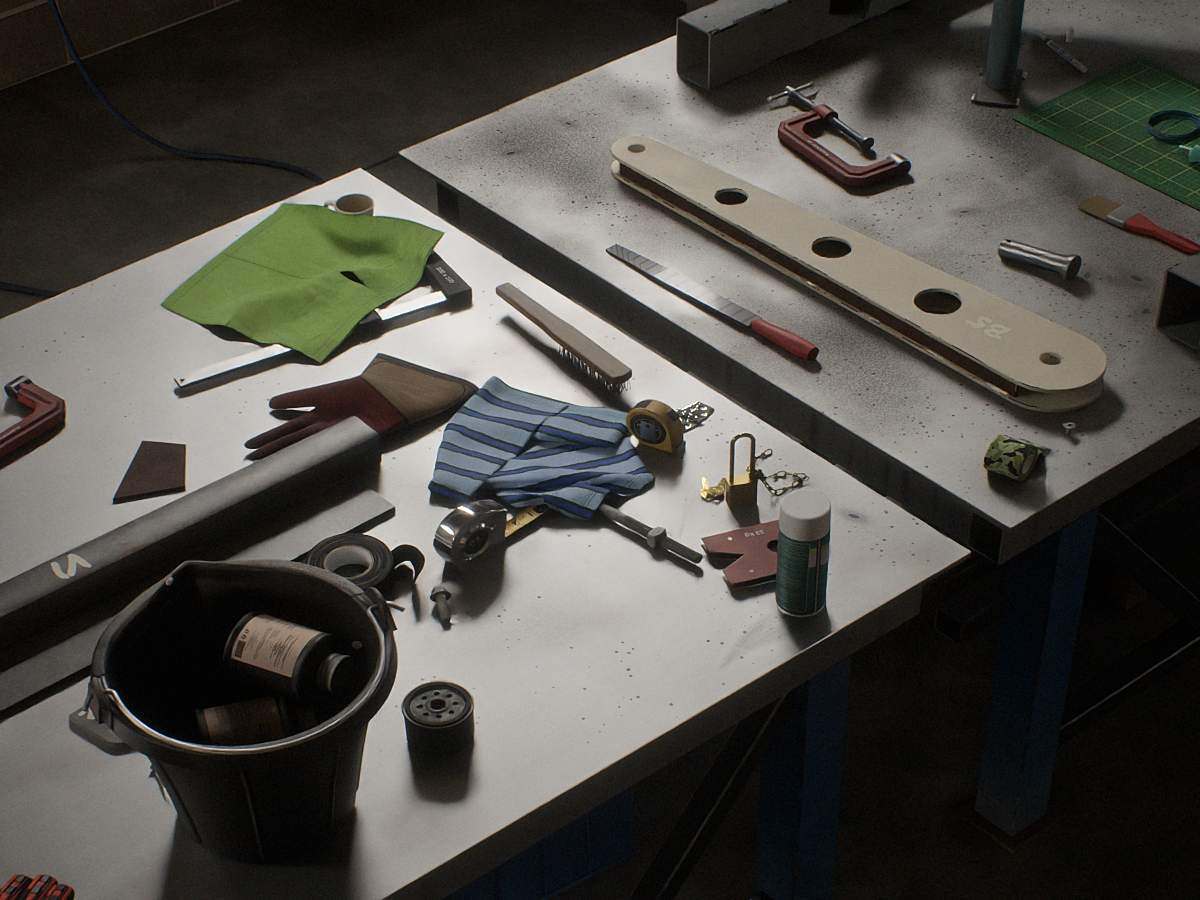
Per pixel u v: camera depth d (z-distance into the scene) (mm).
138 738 2637
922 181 3914
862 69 4179
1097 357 3484
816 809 3459
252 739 2774
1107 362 3547
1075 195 3878
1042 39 4240
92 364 3576
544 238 3806
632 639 3120
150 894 2810
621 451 3401
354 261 3762
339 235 3812
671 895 3370
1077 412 3460
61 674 3072
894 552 3240
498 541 3244
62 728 3014
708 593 3184
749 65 4161
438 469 3350
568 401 3494
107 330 3639
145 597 2796
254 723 2779
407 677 3074
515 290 3634
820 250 3758
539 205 3876
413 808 2906
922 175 3927
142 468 3384
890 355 3567
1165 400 3478
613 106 4099
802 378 3528
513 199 3890
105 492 3355
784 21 4155
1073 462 3376
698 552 3245
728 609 3160
